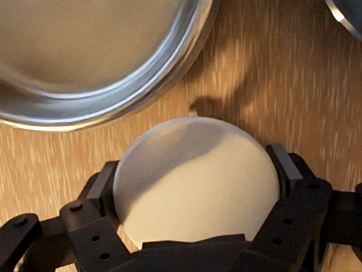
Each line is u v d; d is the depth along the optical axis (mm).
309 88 186
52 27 160
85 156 206
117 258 88
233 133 130
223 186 136
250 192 136
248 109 191
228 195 137
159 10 155
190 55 139
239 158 133
